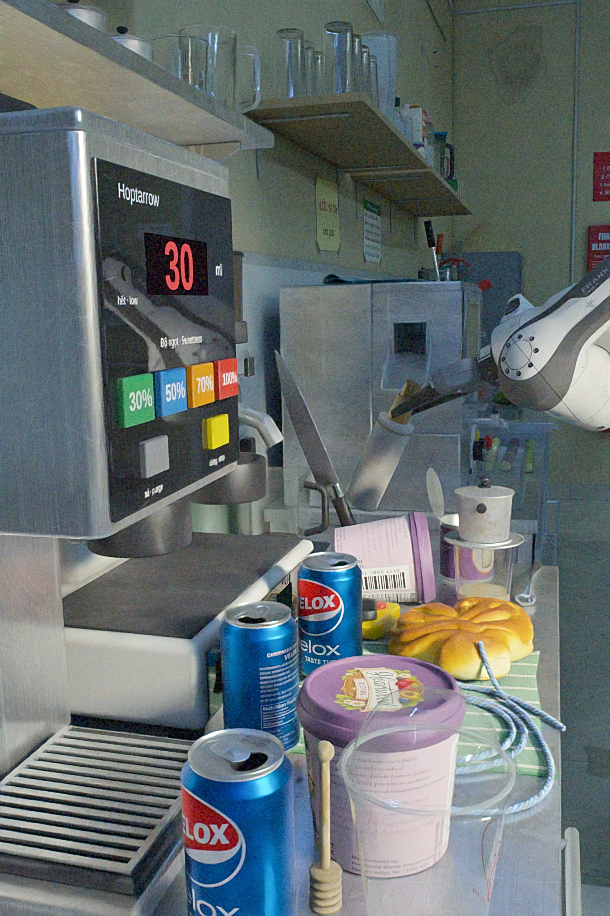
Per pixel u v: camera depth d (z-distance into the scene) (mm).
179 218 532
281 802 487
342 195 2654
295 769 714
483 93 5283
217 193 599
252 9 1840
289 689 717
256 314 1876
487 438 2142
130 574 918
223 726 791
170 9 1452
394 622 1020
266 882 486
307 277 2255
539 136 5238
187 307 547
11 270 447
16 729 655
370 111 1821
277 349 2025
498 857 593
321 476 1228
